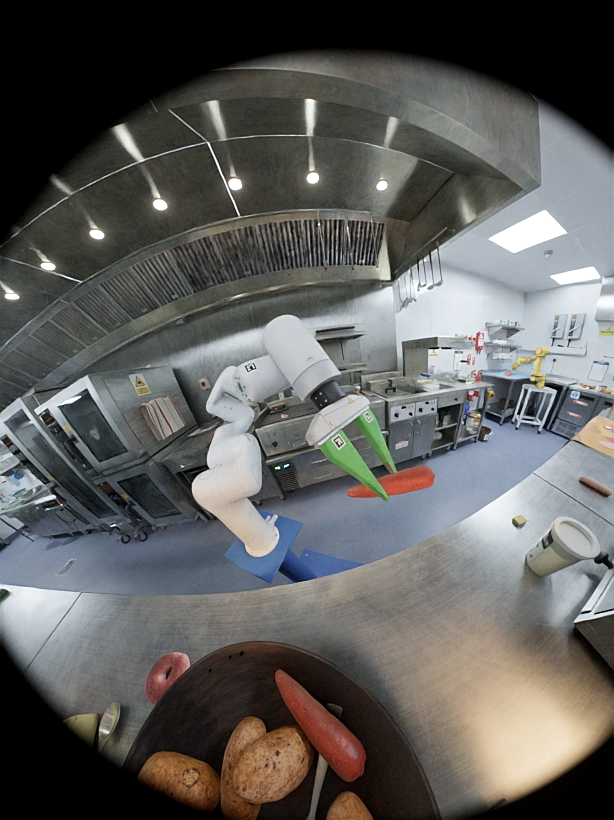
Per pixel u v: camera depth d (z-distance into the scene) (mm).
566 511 267
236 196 460
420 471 232
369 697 91
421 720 81
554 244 624
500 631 146
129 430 778
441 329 1918
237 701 97
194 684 91
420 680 124
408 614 215
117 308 702
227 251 806
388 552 1059
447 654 145
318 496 1677
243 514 357
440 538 334
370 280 1392
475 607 192
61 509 786
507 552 254
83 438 613
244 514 359
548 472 396
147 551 1065
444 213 603
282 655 145
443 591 234
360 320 1668
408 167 396
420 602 228
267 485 1455
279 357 202
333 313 1566
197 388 1537
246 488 314
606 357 1050
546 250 733
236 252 843
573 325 1294
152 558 1007
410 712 92
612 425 489
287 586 286
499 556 254
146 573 866
